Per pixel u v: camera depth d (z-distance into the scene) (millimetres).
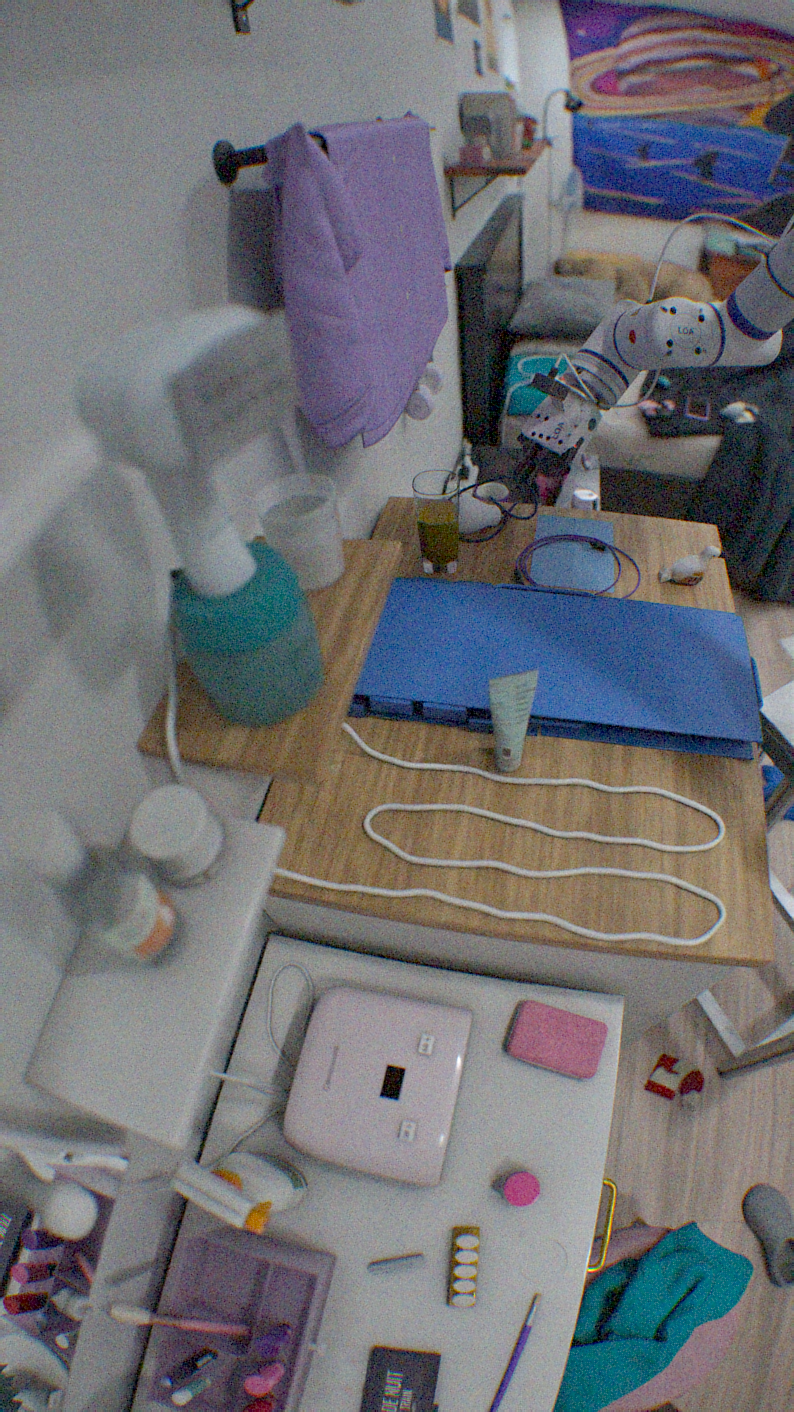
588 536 950
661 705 694
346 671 498
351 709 761
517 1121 598
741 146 2580
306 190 404
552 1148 575
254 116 443
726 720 672
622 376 866
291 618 420
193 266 431
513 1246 511
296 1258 516
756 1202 961
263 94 442
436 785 704
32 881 366
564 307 1919
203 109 371
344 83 599
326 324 488
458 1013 617
